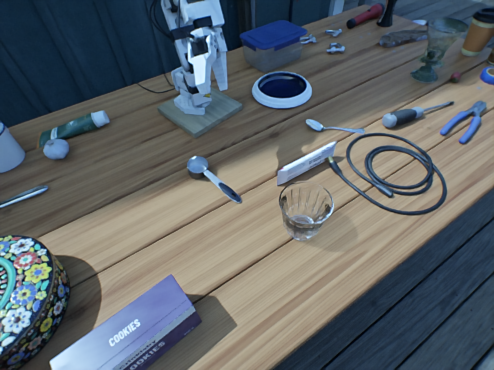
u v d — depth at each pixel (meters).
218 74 0.513
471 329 1.074
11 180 0.614
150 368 0.381
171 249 0.493
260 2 1.889
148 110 0.758
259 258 0.478
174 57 1.818
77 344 0.335
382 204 0.535
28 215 0.552
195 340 0.400
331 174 0.588
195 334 0.405
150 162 0.632
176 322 0.355
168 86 0.831
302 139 0.660
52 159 0.651
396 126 0.675
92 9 1.429
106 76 1.662
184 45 0.615
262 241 0.496
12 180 0.614
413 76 0.801
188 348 0.394
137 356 0.339
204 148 0.654
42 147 0.680
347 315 1.122
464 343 1.045
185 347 0.395
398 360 1.019
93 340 0.337
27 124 0.741
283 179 0.561
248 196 0.560
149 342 0.338
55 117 0.756
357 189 0.552
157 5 1.580
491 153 0.607
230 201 0.556
